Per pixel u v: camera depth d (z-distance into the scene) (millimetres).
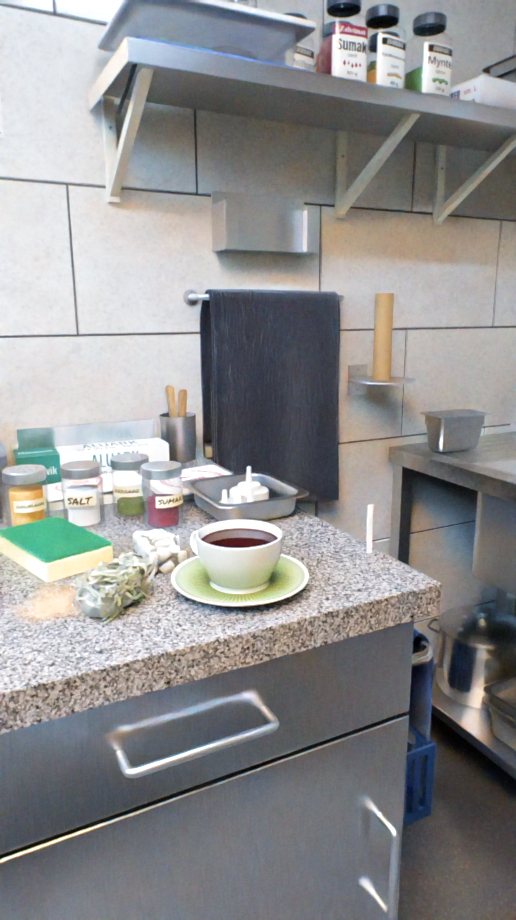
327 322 1521
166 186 1364
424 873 1465
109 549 813
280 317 1462
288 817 750
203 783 692
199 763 676
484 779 1759
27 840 604
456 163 1690
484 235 1783
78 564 785
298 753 739
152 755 647
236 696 679
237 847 724
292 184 1493
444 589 2005
